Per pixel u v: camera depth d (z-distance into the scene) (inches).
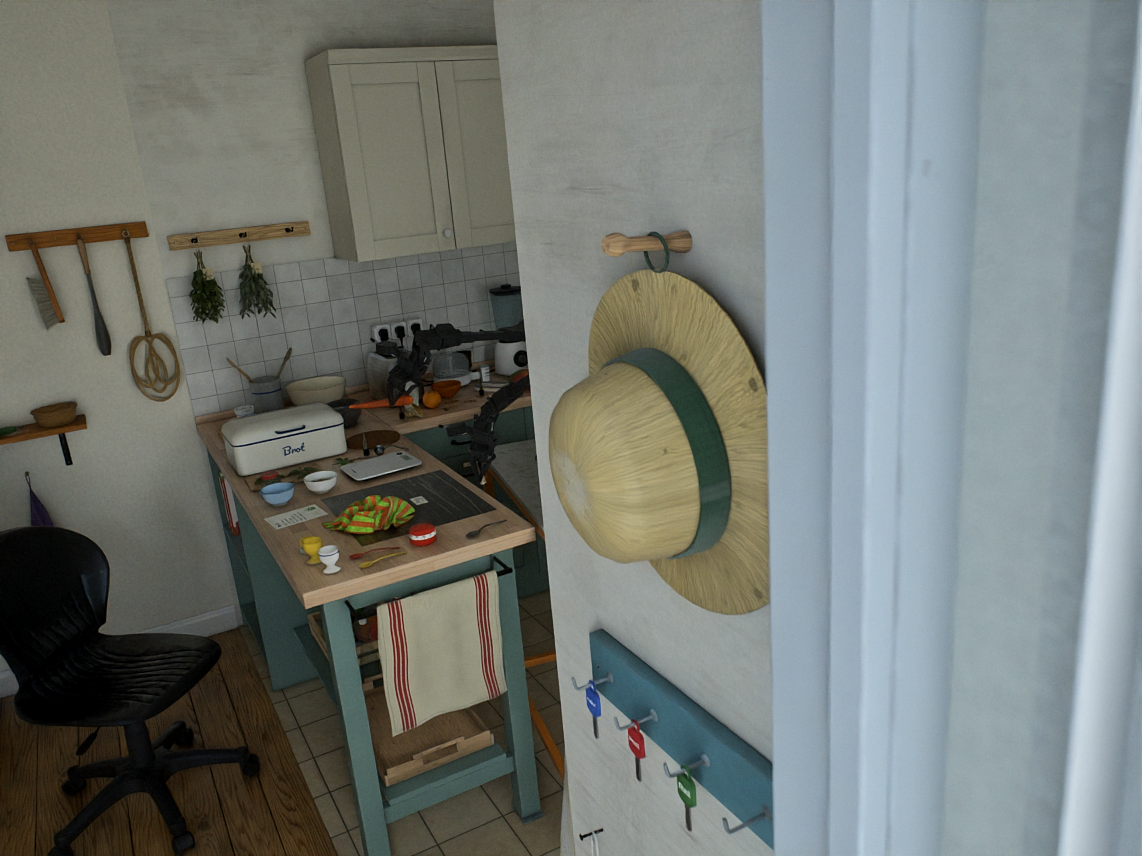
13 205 123.68
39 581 106.12
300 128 139.22
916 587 12.54
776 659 15.11
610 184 31.82
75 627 107.46
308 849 100.70
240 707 128.67
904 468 11.87
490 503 99.07
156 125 129.78
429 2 144.31
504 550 93.13
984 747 13.13
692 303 27.26
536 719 111.49
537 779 108.80
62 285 128.59
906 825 13.72
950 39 10.55
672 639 34.84
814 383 12.90
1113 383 9.11
